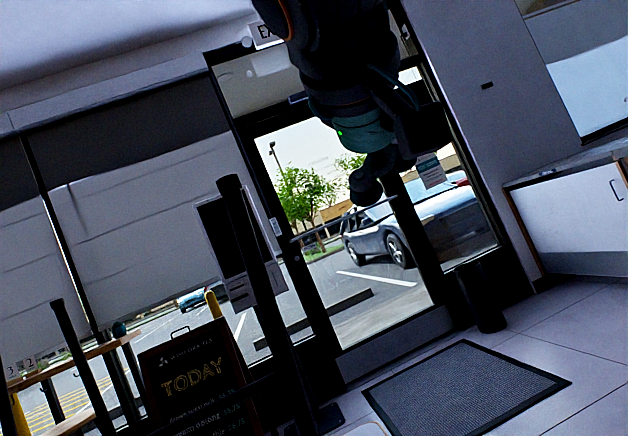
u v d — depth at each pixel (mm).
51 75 2583
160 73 2623
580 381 1700
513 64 3115
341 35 221
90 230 2503
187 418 341
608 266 2334
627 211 2080
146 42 2665
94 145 2579
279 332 351
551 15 3331
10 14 2012
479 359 2261
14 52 2268
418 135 190
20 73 2452
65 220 2489
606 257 2322
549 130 3083
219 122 2719
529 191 2718
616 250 2239
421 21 3044
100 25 2342
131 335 2258
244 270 2355
